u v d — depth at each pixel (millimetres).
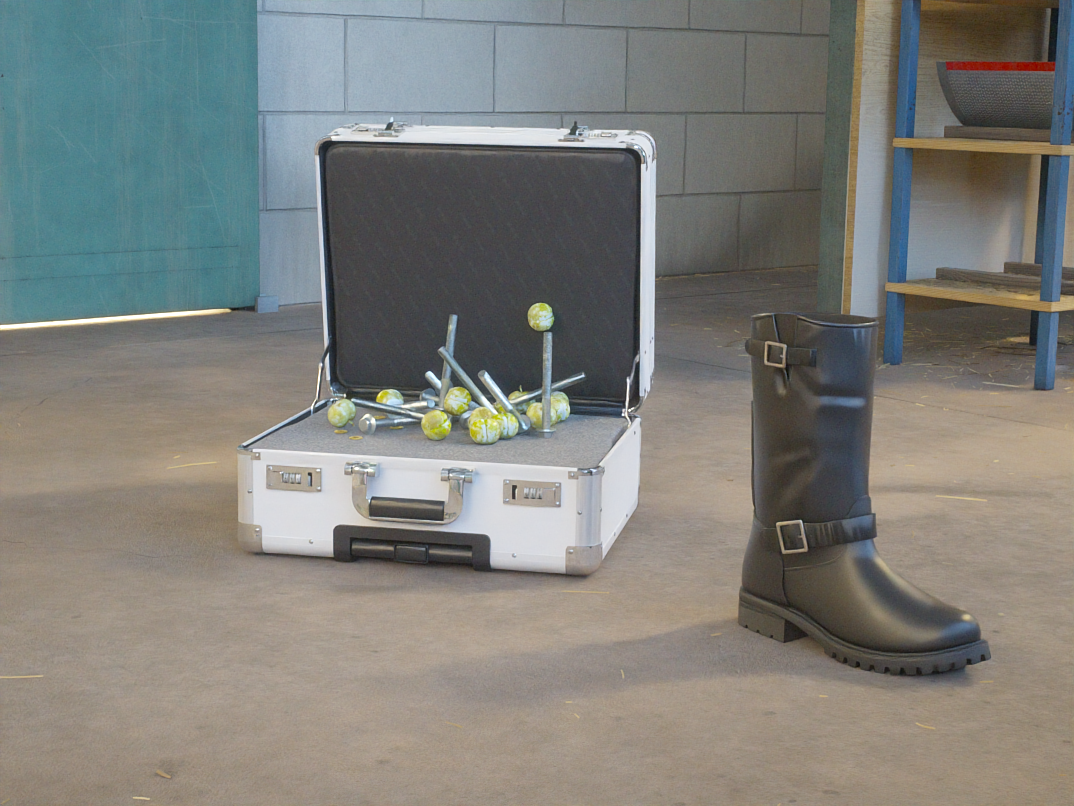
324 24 4740
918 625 1883
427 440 2367
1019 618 2104
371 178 2545
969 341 4364
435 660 1916
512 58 5148
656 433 3163
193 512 2538
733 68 5710
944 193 4089
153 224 4446
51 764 1611
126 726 1707
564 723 1736
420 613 2082
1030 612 2129
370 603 2117
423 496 2248
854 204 3904
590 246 2514
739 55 5718
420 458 2255
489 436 2330
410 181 2535
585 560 2220
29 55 4184
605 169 2476
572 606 2120
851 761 1652
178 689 1812
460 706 1777
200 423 3179
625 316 2536
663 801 1553
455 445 2336
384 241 2571
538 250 2530
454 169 2518
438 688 1828
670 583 2224
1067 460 2997
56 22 4214
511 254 2539
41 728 1698
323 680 1846
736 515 2578
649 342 2593
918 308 4089
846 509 1942
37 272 4270
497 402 2529
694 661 1928
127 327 4346
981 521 2568
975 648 1871
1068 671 1917
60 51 4230
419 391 2635
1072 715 1783
